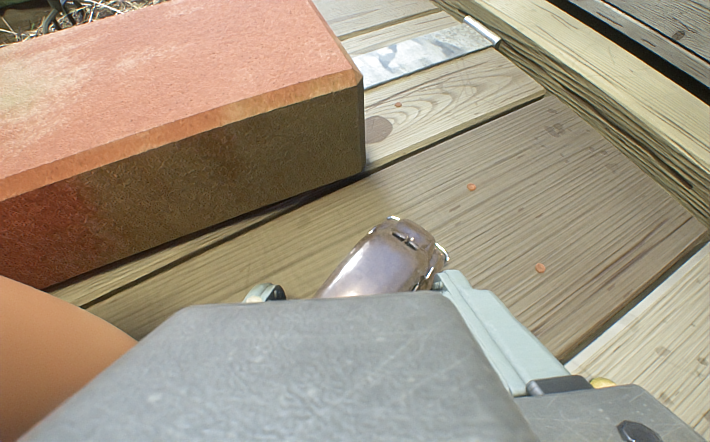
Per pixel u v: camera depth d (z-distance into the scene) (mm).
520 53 230
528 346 67
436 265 134
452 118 202
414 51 236
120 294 145
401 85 219
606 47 207
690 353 130
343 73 119
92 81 118
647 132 175
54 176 99
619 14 489
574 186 176
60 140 102
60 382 55
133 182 114
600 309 141
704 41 410
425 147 196
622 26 494
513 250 156
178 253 157
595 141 194
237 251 157
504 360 64
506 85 220
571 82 204
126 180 112
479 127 199
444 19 265
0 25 822
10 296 59
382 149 189
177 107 109
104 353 72
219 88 114
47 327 61
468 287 102
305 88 116
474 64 232
